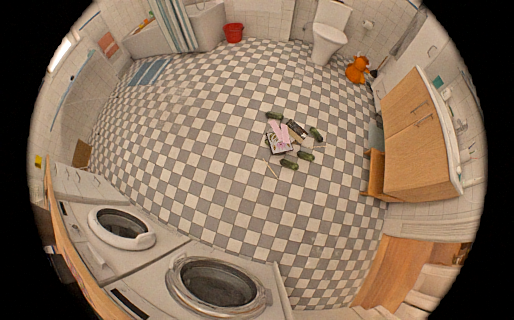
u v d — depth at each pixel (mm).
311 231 928
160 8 527
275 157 1056
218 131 1104
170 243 676
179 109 1162
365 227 917
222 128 1110
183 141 1086
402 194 580
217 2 935
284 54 1349
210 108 1157
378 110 1035
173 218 941
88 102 920
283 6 904
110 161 1044
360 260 843
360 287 761
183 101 1184
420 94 387
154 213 943
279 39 1405
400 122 610
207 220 946
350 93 1229
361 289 752
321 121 1133
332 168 1038
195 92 1206
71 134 739
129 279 235
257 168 1036
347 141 1093
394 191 594
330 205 971
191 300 280
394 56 882
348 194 988
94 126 1174
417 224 519
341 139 1096
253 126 1114
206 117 1136
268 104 1165
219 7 966
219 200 981
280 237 921
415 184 427
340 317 552
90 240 231
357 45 1146
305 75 1264
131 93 1261
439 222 300
